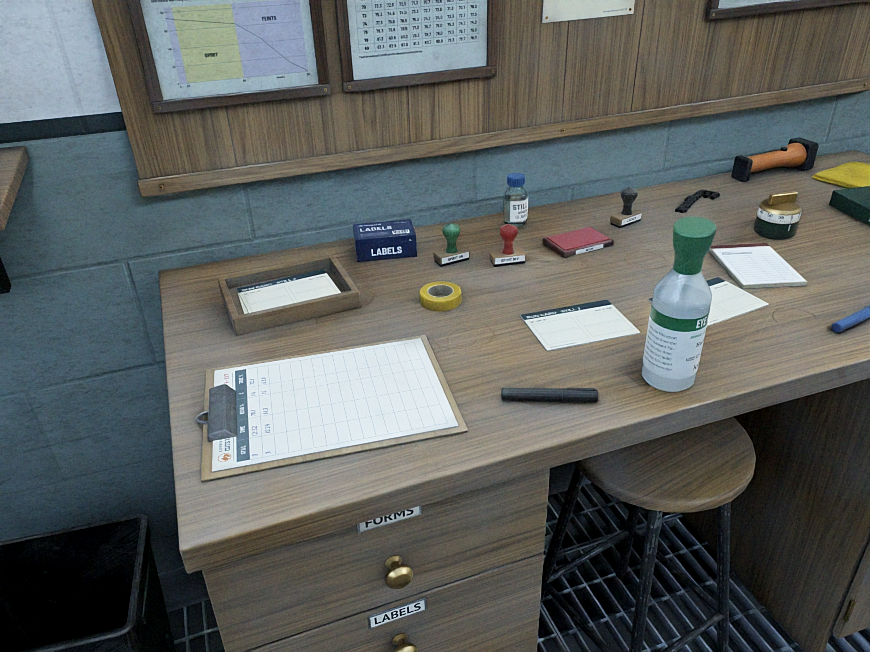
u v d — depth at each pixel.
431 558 0.928
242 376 0.992
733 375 0.974
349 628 0.939
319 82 1.208
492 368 1.002
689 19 1.406
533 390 0.929
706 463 1.204
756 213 1.431
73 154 1.166
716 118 1.575
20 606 1.430
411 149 1.330
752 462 1.204
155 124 1.163
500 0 1.258
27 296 1.251
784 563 1.584
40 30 1.070
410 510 0.868
